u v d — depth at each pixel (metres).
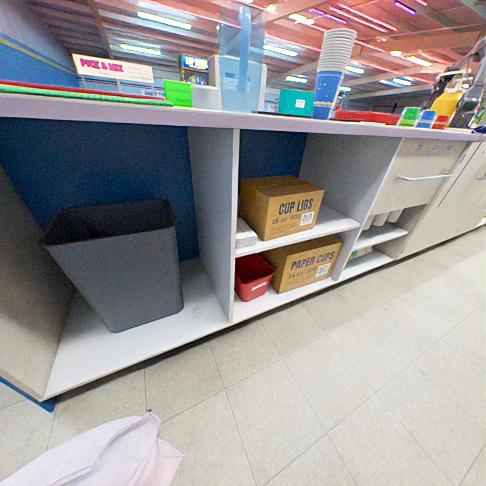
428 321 1.220
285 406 0.808
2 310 0.596
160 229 0.682
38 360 0.694
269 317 1.154
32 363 0.665
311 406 0.815
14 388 0.608
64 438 0.684
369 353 1.021
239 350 0.982
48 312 0.806
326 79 0.596
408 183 1.024
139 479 0.431
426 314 1.264
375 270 1.601
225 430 0.733
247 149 1.123
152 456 0.459
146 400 0.789
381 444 0.735
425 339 1.114
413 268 1.664
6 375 0.571
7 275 0.644
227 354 0.961
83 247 0.608
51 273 0.886
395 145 0.830
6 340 0.587
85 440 0.412
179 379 0.858
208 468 0.653
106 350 0.824
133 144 0.874
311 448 0.711
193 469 0.649
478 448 0.747
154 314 0.921
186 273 1.239
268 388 0.856
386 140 0.857
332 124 0.590
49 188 0.826
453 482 0.670
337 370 0.940
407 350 1.051
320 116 0.656
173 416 0.755
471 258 1.868
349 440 0.737
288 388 0.862
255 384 0.865
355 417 0.796
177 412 0.766
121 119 0.370
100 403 0.770
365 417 0.798
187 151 0.988
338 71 0.581
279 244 0.830
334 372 0.931
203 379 0.865
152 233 0.684
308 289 1.206
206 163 0.762
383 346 1.059
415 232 1.402
